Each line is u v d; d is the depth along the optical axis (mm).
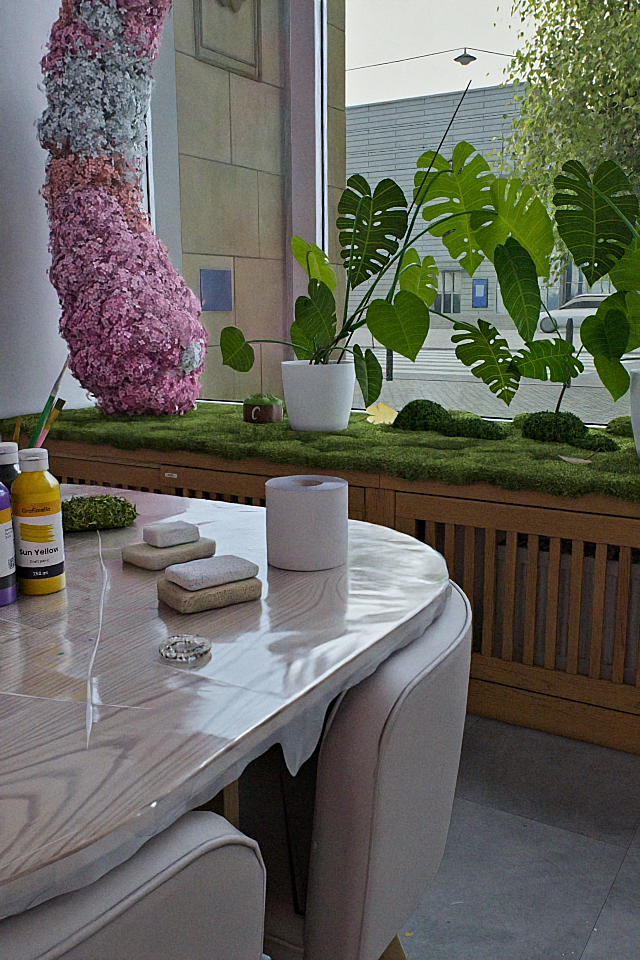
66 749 647
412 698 850
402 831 877
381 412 3114
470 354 2692
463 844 1772
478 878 1667
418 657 900
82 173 3099
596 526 2073
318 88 3261
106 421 3139
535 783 1996
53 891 536
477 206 2719
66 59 2977
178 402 3213
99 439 2868
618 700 2116
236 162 4364
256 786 1101
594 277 2491
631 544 2037
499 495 2187
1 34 3151
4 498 943
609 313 2460
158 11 3061
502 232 2638
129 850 576
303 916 891
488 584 2247
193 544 1122
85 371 3140
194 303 3306
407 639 949
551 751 2139
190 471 2703
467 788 1978
